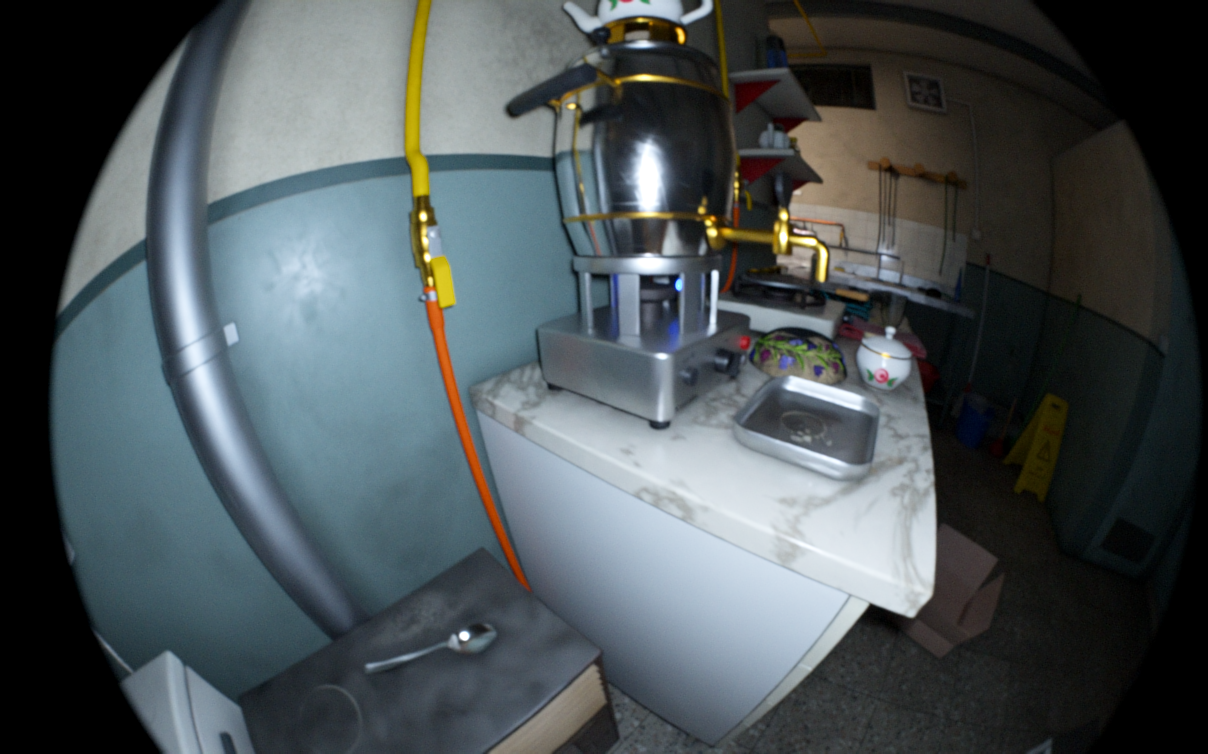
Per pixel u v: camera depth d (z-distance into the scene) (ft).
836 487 0.928
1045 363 4.436
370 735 0.659
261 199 0.627
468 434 1.516
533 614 1.260
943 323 6.816
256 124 0.449
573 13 0.879
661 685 1.720
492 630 1.149
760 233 1.048
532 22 1.054
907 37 3.095
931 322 7.053
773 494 0.928
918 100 4.489
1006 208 4.261
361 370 1.193
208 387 0.534
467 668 1.012
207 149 0.279
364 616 1.165
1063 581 2.014
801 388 1.458
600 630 1.871
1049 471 3.466
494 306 1.622
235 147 0.426
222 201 0.489
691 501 0.947
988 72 2.326
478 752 0.722
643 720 2.371
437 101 0.989
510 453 1.613
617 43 0.754
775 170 3.355
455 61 0.934
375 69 0.704
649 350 1.117
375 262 1.105
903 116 5.063
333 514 1.194
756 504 0.898
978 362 6.395
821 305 2.180
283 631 0.955
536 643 1.143
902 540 0.712
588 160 0.972
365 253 1.058
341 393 1.143
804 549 0.760
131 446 0.323
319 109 0.631
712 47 2.140
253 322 0.767
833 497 0.892
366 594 1.371
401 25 0.643
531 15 1.023
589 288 1.298
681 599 1.198
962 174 4.774
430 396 1.489
